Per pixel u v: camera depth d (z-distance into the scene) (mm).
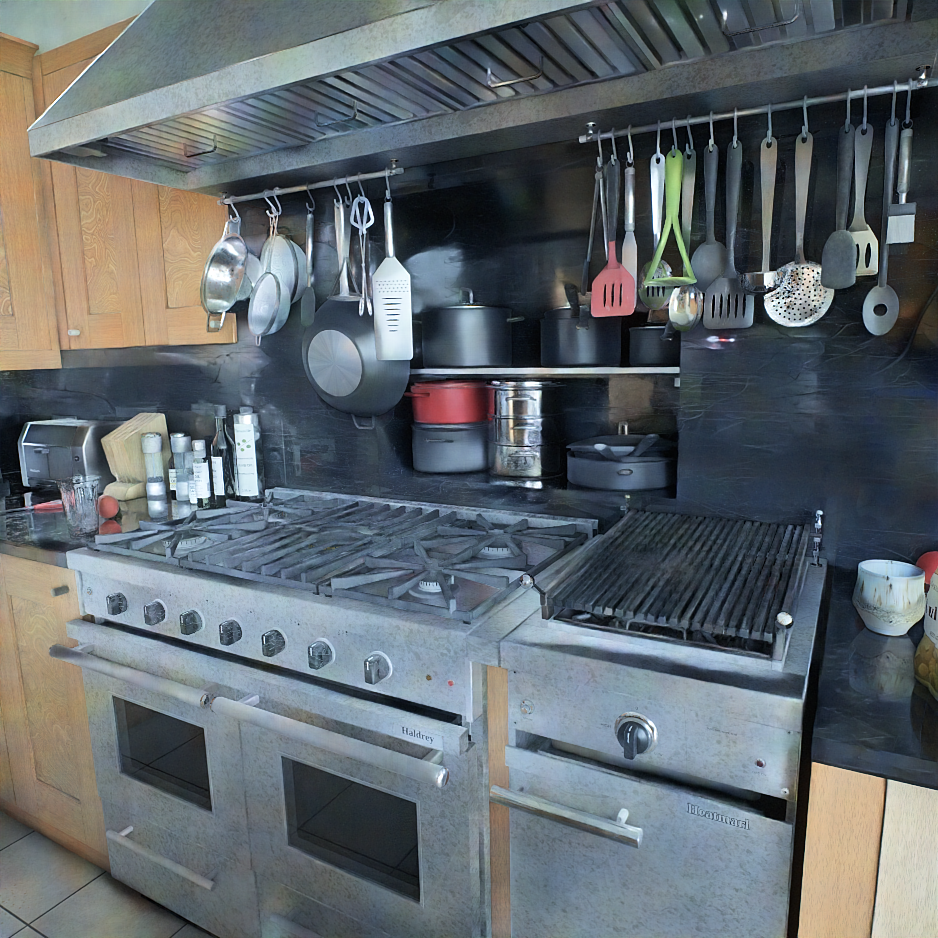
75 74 2187
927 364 1218
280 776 1274
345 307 1681
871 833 755
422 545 1421
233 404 2066
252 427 1963
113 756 1541
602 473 1575
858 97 1139
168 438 2170
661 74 1221
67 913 1667
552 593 1041
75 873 1800
